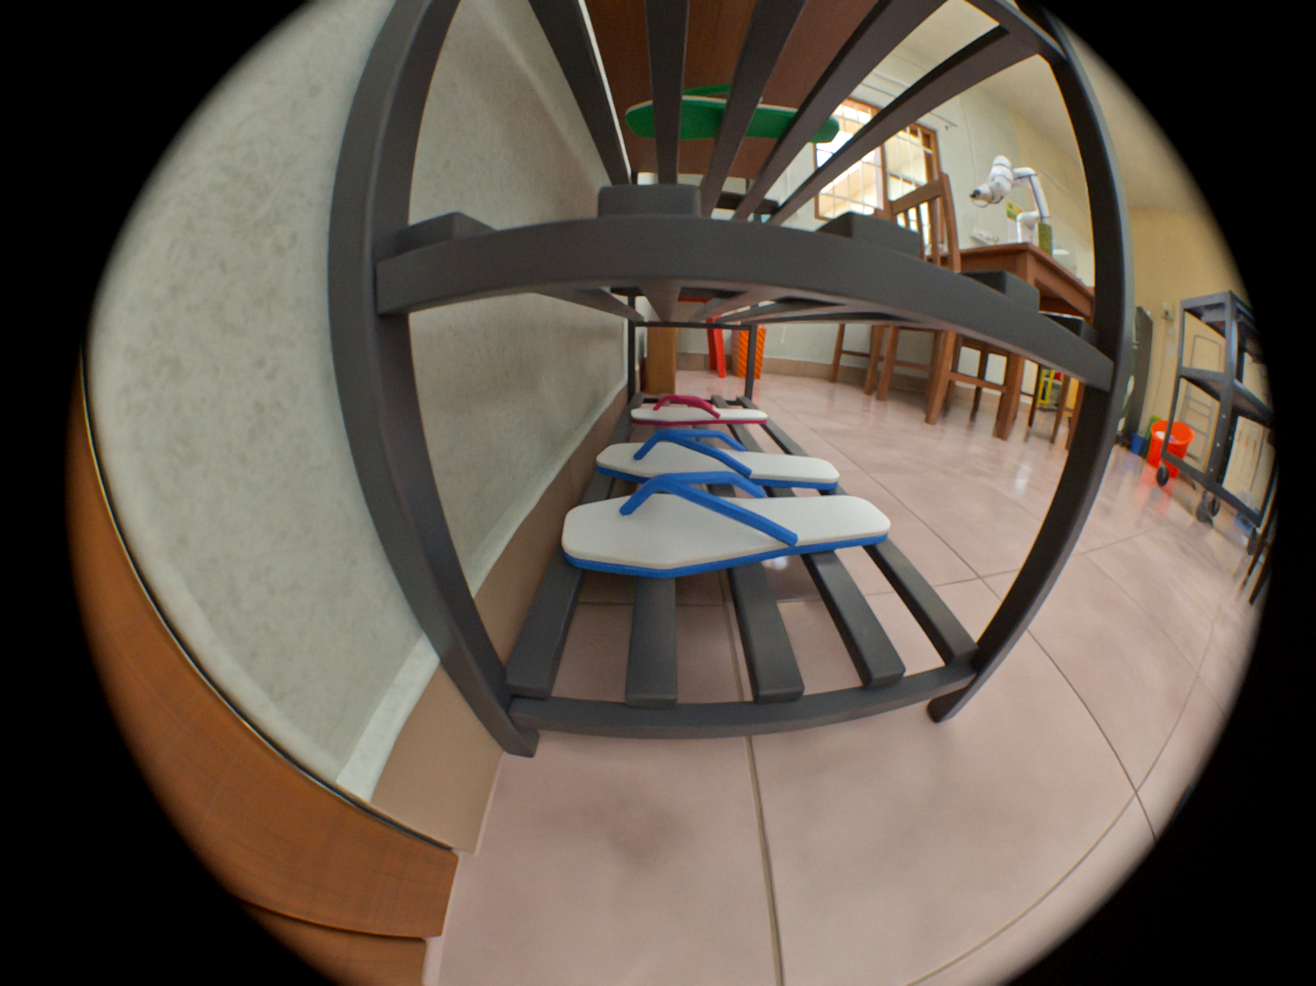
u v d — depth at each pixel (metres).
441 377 0.131
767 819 0.124
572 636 0.246
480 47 0.063
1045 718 0.123
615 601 0.286
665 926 0.070
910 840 0.092
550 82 0.147
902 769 0.135
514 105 0.120
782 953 0.050
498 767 0.143
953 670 0.141
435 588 0.094
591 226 0.057
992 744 0.127
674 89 0.150
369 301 0.058
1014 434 1.053
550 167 0.203
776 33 0.079
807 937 0.056
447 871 0.072
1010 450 0.799
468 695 0.121
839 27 0.115
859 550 0.353
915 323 0.184
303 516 0.062
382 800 0.057
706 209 0.430
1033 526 0.379
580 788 0.140
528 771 0.145
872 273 0.060
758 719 0.134
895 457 0.653
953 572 0.304
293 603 0.055
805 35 0.143
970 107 0.928
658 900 0.084
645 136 0.236
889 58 0.871
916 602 0.183
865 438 0.772
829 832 0.110
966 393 1.987
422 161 0.078
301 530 0.061
